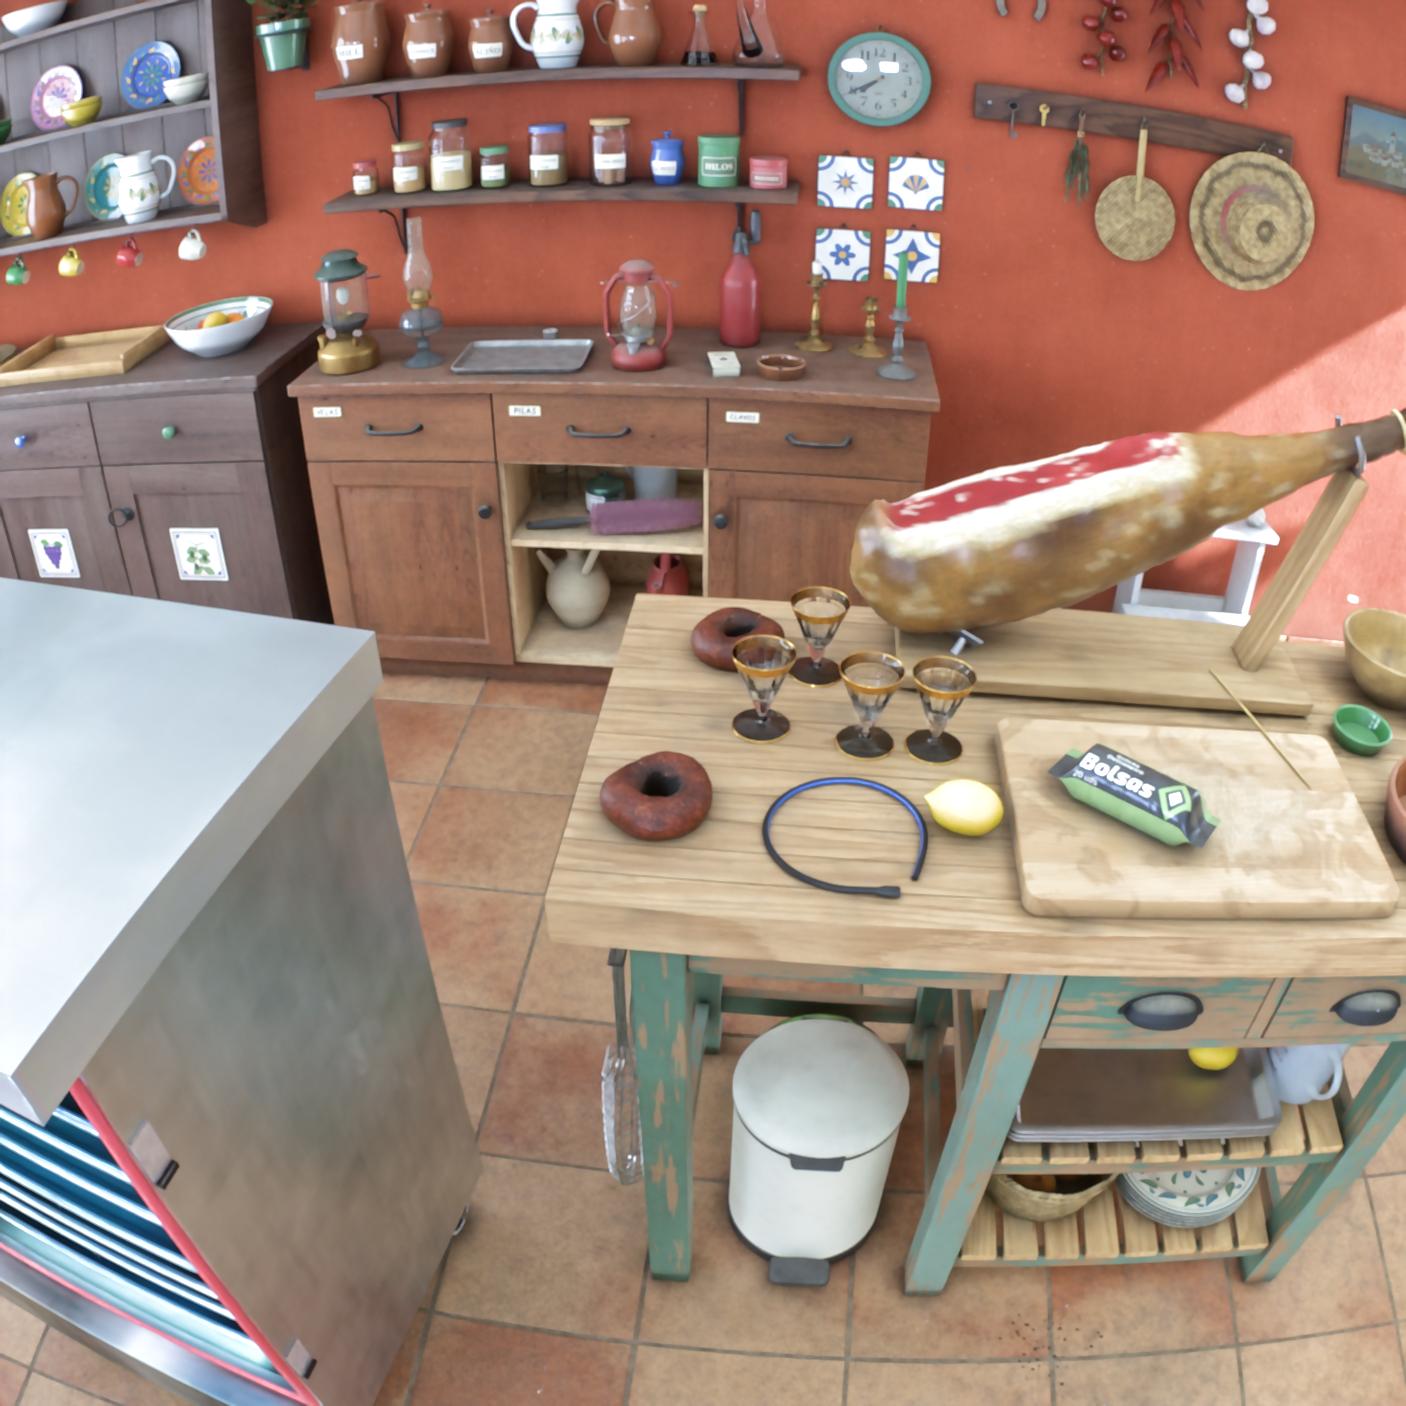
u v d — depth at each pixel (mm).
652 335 2509
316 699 1044
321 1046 1152
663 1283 1648
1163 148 2366
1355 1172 1354
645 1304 1615
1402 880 1105
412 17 2238
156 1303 1274
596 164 2445
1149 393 2750
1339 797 1184
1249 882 1078
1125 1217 1568
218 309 2790
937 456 2938
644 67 2250
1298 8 2070
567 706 2926
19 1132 1098
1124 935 1064
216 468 2689
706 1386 1494
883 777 1269
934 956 1103
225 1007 961
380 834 1236
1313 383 2651
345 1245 1243
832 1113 1492
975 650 1427
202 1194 933
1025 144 2422
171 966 874
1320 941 1047
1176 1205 1517
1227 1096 1396
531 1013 2114
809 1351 1542
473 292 2803
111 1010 781
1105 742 1274
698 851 1172
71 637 1136
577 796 1243
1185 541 1286
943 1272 1562
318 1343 1180
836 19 2299
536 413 2534
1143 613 2842
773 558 2691
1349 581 2969
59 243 2552
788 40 2344
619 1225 1737
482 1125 1898
